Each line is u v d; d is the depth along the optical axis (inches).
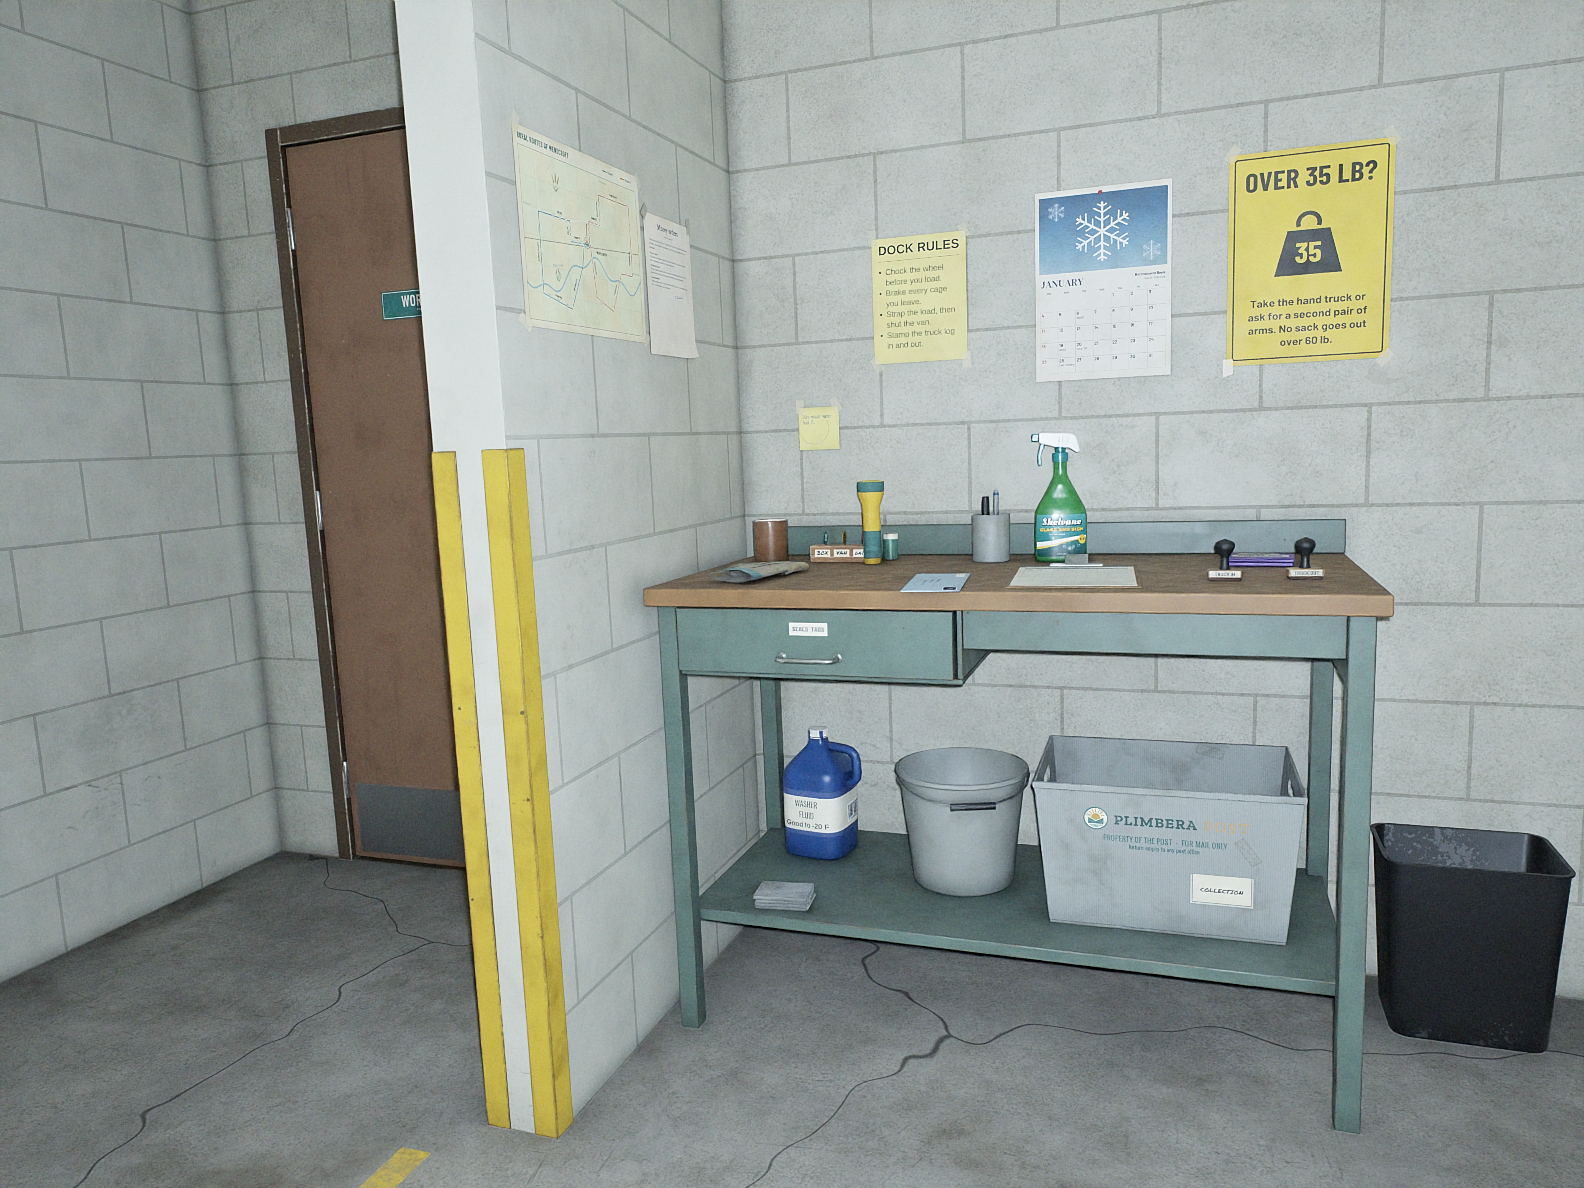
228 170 122.09
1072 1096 78.34
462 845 124.70
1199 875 79.86
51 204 106.41
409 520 120.77
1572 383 82.68
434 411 70.82
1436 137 83.36
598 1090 81.22
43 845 106.24
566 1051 76.74
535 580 72.75
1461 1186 67.69
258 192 121.14
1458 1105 75.59
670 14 90.72
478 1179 72.05
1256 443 90.63
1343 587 70.72
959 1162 71.76
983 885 89.29
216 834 125.10
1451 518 86.65
